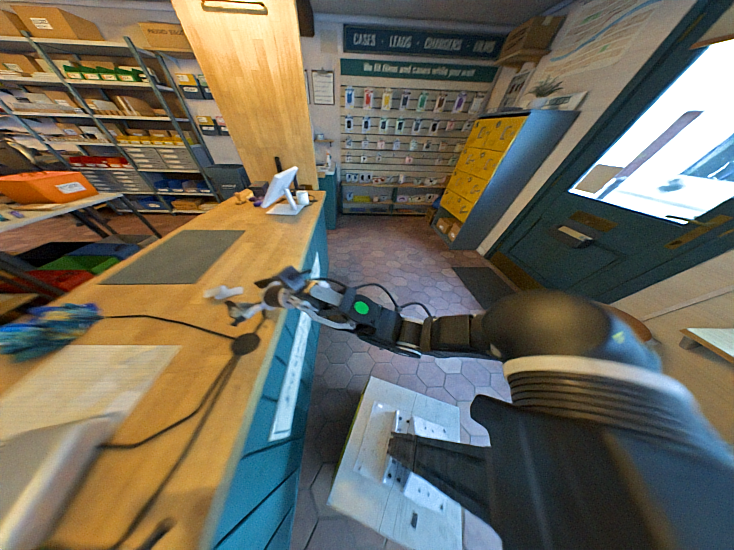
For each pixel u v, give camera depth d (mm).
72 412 287
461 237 2192
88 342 379
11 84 2019
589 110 1278
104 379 325
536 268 1631
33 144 2445
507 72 1941
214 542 246
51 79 1764
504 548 119
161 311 447
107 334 395
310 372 963
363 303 326
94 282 519
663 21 982
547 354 162
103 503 221
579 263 1331
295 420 677
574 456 102
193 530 208
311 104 2198
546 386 144
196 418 287
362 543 664
